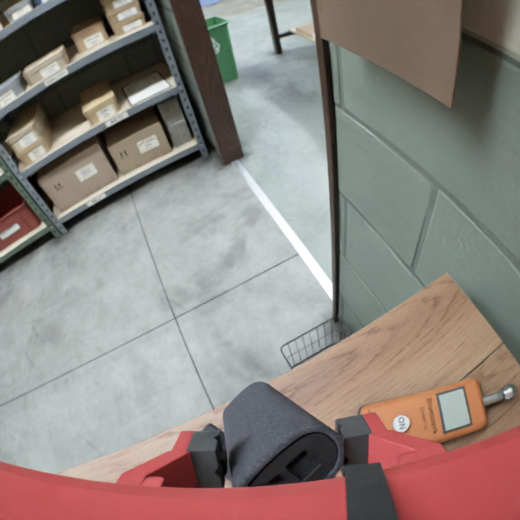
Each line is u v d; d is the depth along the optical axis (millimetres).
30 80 1237
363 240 768
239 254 1577
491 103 279
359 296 960
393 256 666
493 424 294
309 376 377
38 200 1671
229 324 1395
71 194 1796
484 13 218
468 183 376
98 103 1509
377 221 663
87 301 1596
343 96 549
